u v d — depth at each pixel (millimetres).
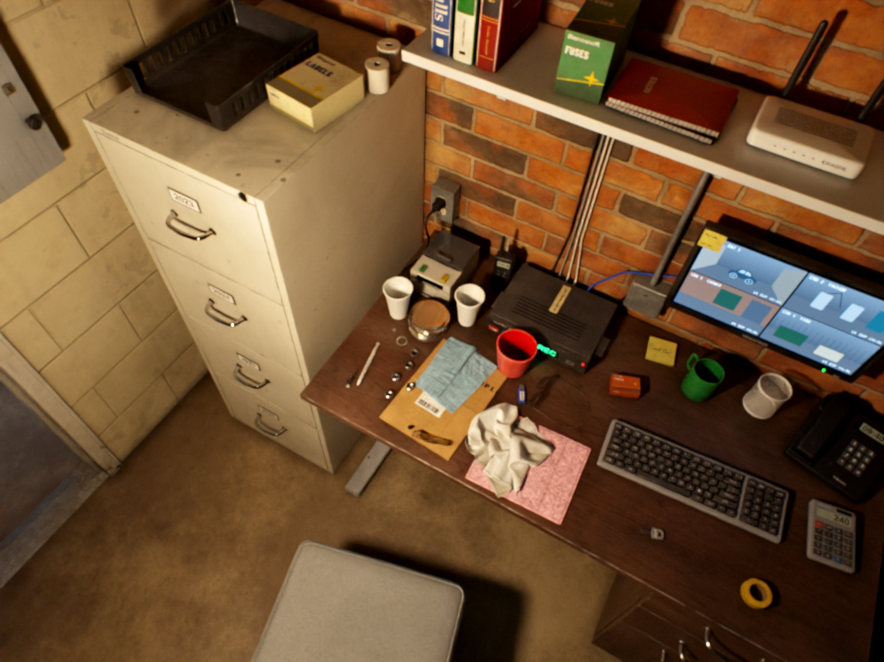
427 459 1532
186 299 1756
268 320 1583
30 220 1545
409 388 1628
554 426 1602
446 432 1572
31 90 1415
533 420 1609
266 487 2232
